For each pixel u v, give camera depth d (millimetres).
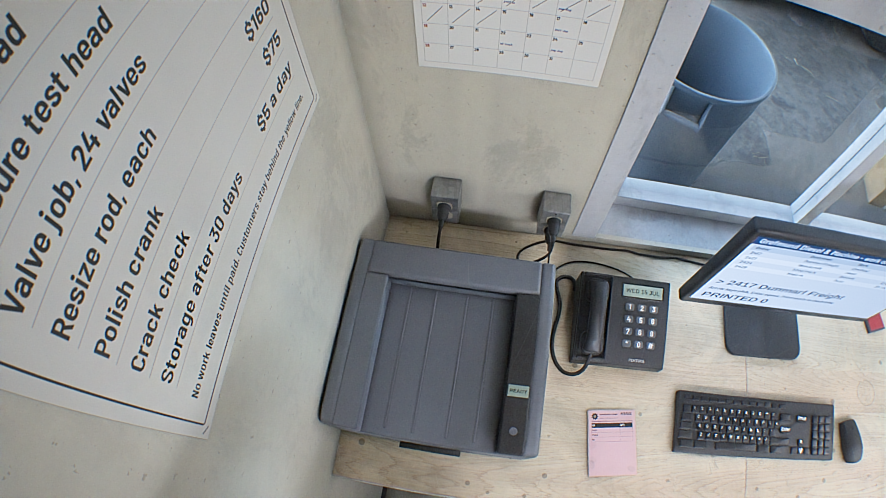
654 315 1011
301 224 644
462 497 905
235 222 463
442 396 849
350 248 897
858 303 856
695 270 1114
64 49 217
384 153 967
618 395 989
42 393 228
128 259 308
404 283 937
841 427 904
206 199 404
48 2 195
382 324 905
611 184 928
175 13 310
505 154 909
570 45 646
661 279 1106
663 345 995
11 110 189
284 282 610
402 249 930
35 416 222
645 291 1023
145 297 332
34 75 199
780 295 884
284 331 627
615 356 997
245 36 418
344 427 789
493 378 863
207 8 348
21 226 208
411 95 801
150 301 339
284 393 646
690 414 939
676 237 1133
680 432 926
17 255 207
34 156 211
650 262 1126
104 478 285
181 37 325
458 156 938
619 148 827
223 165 424
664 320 1007
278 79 505
